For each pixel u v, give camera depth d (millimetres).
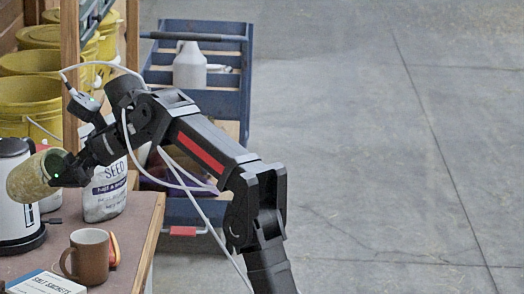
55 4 3973
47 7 3832
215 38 3855
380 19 8505
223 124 5203
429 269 4332
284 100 6389
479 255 4475
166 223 4276
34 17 3735
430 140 5818
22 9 3711
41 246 2332
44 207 2484
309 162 5425
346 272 4276
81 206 2545
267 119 6041
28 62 3152
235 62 4579
